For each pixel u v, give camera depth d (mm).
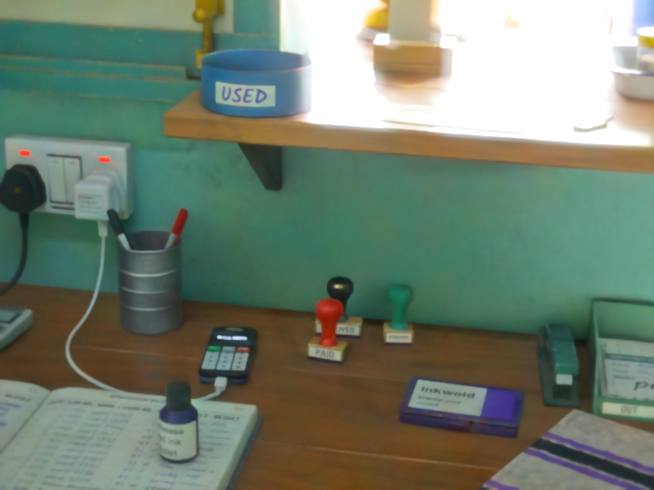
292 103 1165
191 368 1251
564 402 1192
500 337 1345
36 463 1034
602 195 1307
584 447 1108
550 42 1575
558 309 1359
